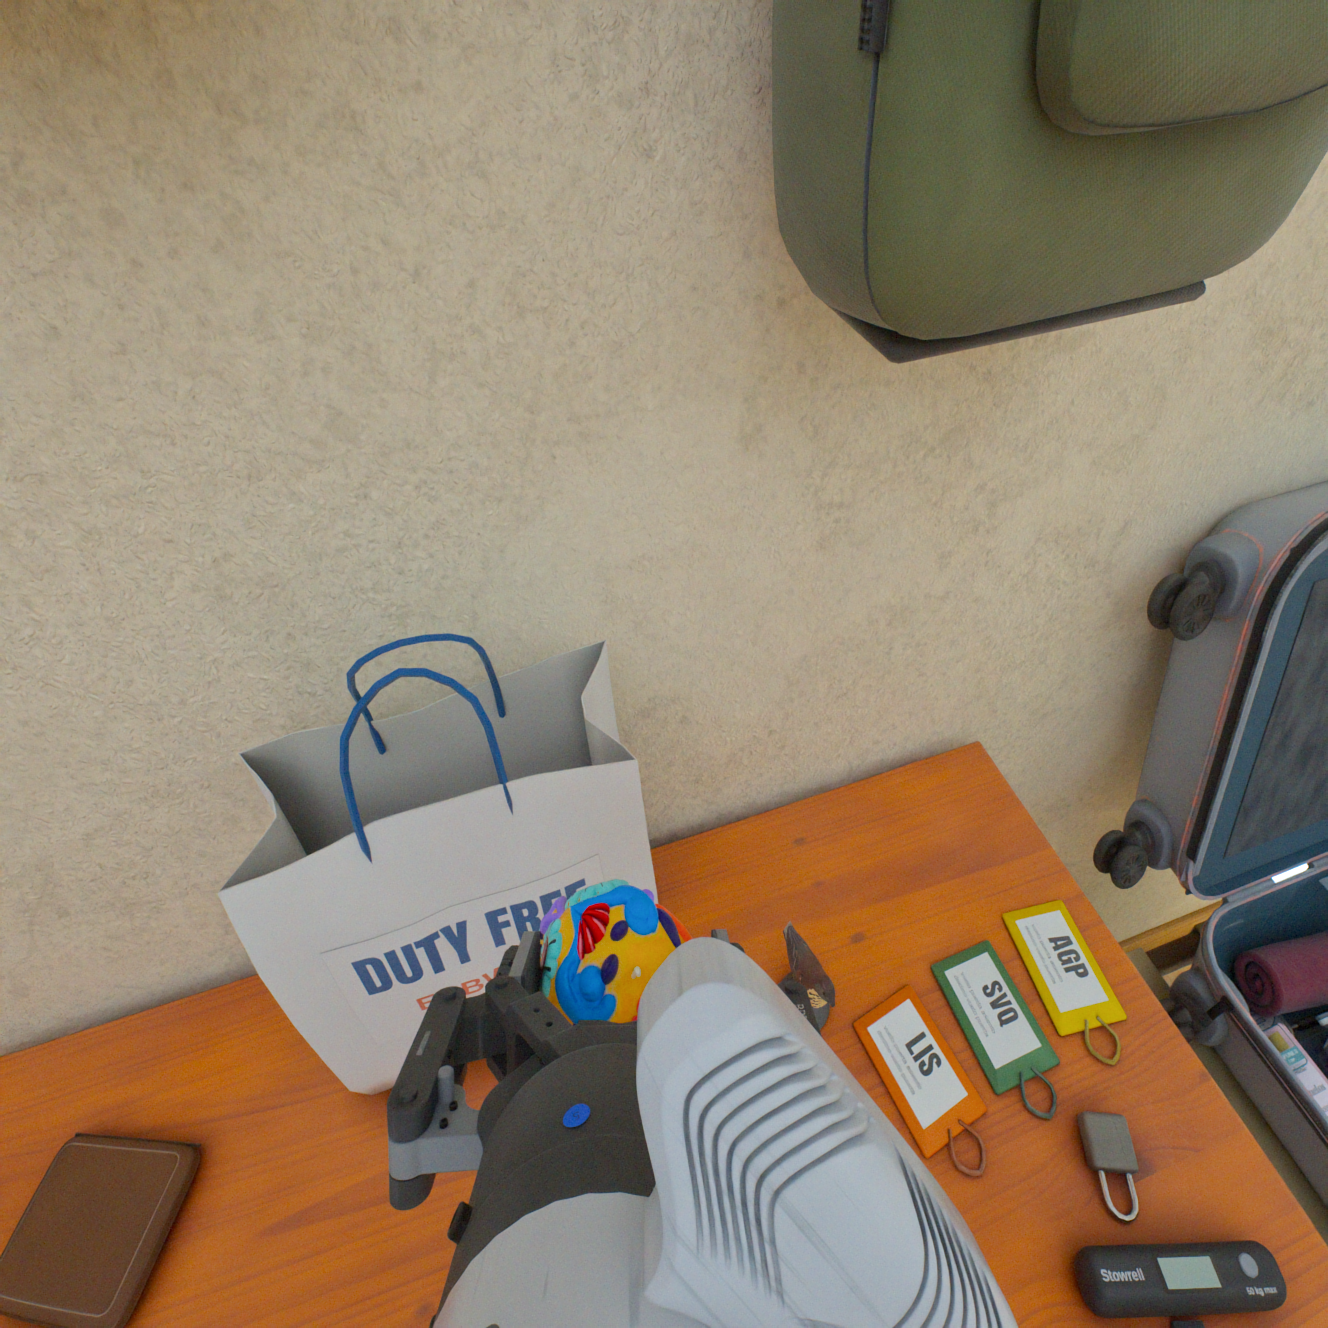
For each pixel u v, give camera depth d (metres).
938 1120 0.485
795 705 0.632
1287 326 0.555
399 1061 0.486
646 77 0.338
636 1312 0.104
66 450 0.353
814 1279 0.108
